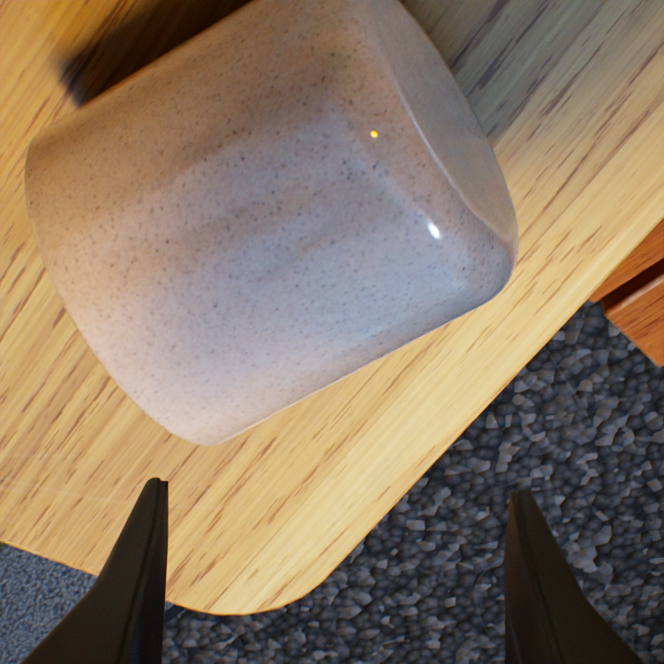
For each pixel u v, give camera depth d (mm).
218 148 360
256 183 357
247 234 359
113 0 407
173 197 363
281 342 371
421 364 487
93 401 486
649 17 422
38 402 485
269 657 1728
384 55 361
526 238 462
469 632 1728
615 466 1596
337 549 532
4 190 439
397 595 1684
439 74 399
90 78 420
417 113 362
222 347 371
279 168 355
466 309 381
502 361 489
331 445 504
